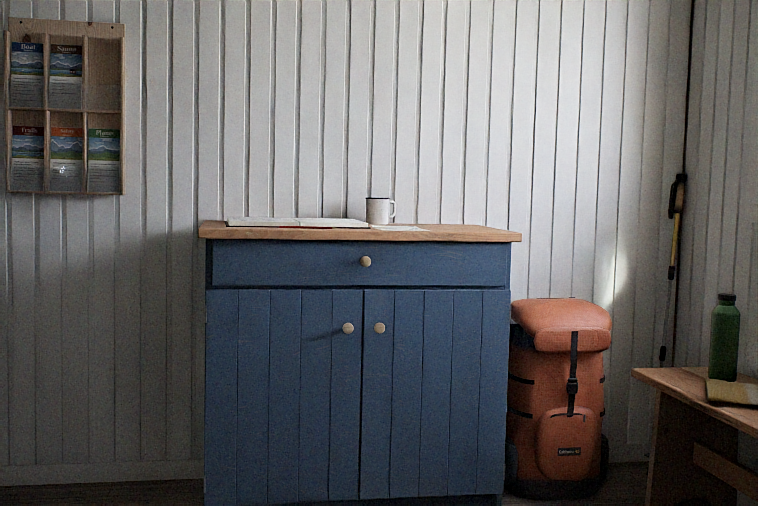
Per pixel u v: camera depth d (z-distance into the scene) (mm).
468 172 2842
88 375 2679
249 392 2318
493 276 2415
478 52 2812
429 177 2819
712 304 2792
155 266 2684
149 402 2718
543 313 2595
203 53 2653
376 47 2749
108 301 2667
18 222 2598
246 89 2693
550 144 2885
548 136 2881
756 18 2571
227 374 2302
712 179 2799
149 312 2693
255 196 2721
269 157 2725
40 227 2611
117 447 2719
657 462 2527
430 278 2382
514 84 2844
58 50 2556
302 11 2696
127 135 2633
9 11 2540
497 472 2470
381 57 2755
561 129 2888
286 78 2706
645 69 2931
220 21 2660
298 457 2361
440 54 2789
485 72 2822
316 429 2361
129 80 2620
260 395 2324
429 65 2786
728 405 2196
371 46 2753
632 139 2938
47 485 2666
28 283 2619
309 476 2369
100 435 2699
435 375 2410
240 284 2287
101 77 2595
